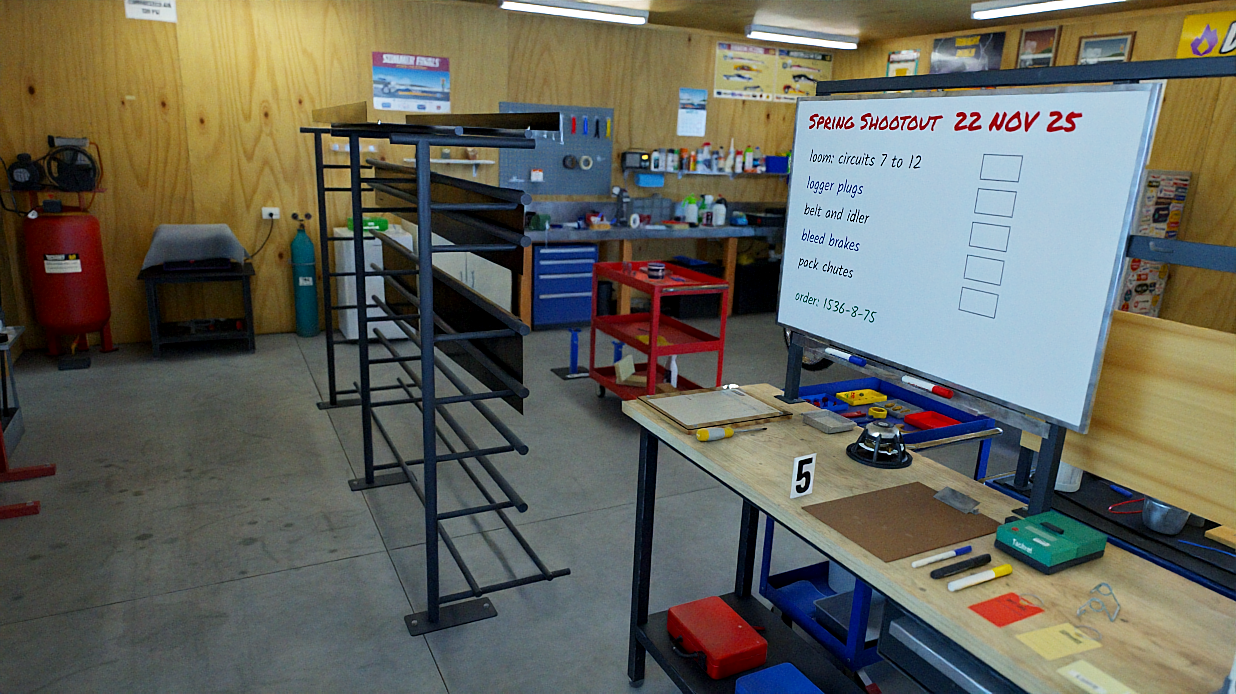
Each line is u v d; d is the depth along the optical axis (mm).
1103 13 5541
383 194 4288
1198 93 5086
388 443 3860
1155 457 1497
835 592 2695
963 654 1263
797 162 2108
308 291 6027
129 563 2920
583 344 6273
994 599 1285
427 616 2669
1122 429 1548
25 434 4051
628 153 7062
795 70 7765
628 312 6970
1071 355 1473
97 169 5390
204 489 3532
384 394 4894
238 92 5652
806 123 2064
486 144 2307
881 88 1841
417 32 6094
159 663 2391
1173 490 1474
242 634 2543
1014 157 1542
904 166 1786
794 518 1547
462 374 5364
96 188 5336
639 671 2365
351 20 5864
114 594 2727
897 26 6518
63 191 5017
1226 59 1220
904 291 1818
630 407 2138
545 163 6820
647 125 7190
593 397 5006
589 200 7119
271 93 5749
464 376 5322
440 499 3533
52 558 2932
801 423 2065
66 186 4987
